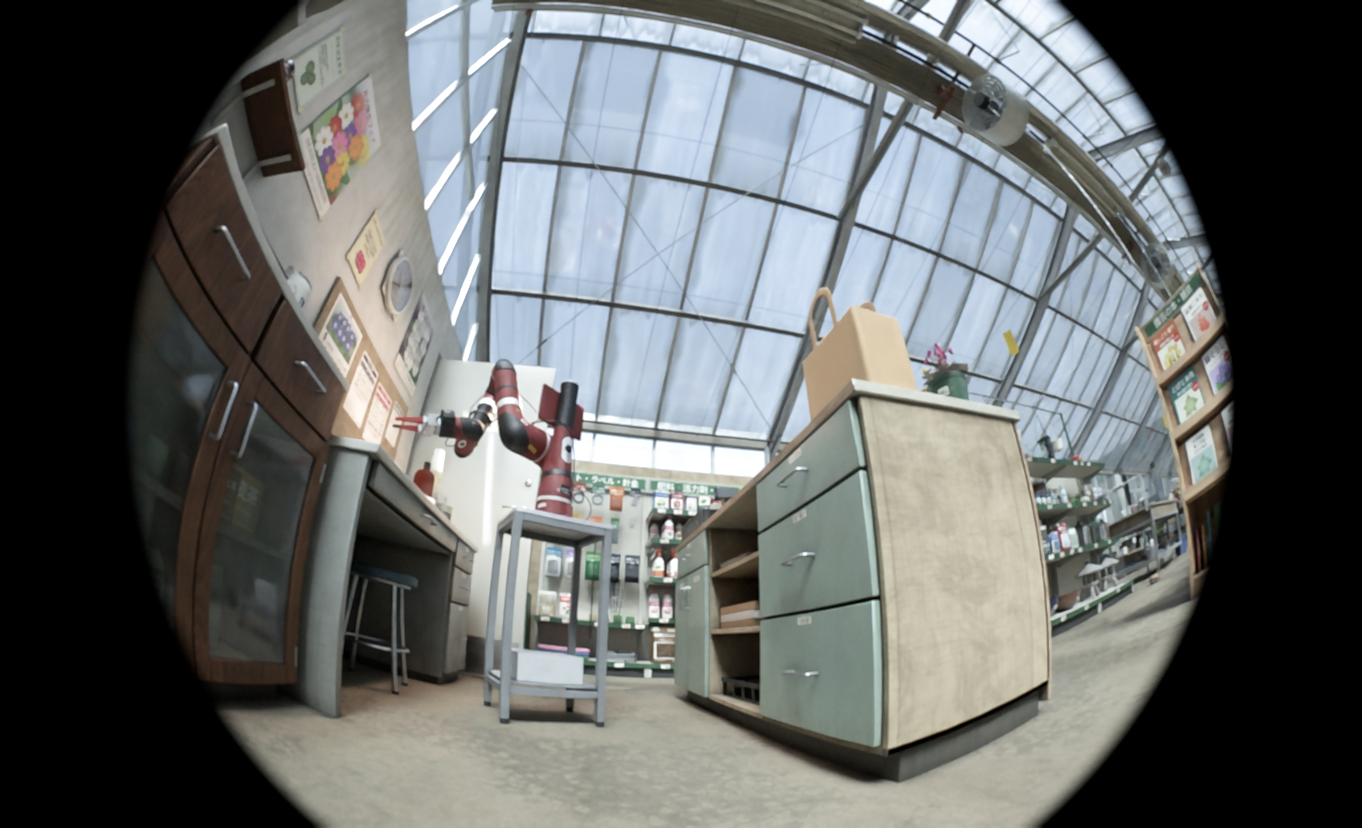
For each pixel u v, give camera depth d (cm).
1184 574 130.2
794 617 100.6
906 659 66.0
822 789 60.4
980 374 463.9
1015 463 94.6
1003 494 88.8
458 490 244.7
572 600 166.9
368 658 142.6
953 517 82.4
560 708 149.5
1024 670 67.4
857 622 75.3
